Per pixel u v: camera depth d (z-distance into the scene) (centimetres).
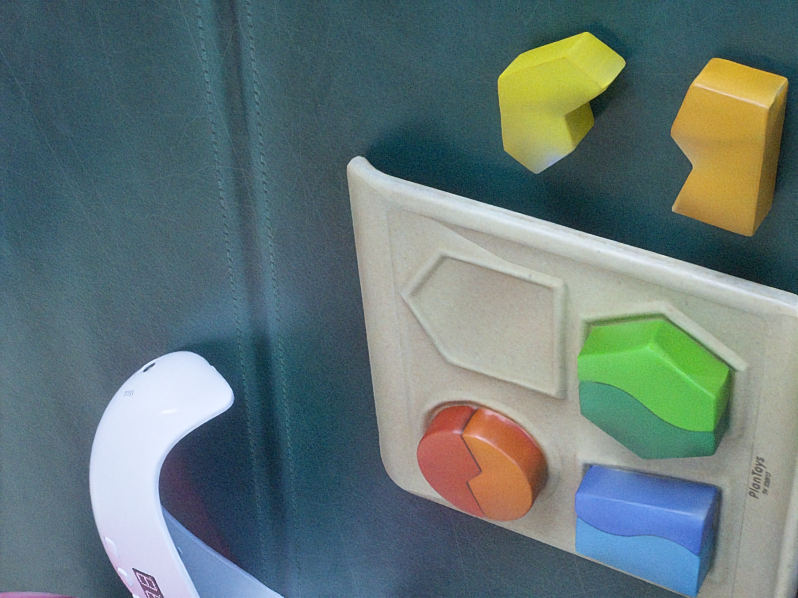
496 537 69.6
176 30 58.4
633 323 53.2
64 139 67.4
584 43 47.3
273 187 61.5
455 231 54.5
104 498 73.5
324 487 74.9
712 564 60.2
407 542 74.1
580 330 54.6
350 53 54.2
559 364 56.4
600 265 52.1
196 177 63.9
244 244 65.5
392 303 58.7
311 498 76.3
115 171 66.9
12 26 63.8
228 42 57.5
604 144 50.8
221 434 77.1
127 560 75.0
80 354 79.7
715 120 45.2
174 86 60.7
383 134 56.0
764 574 58.5
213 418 76.5
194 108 60.9
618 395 53.8
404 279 57.5
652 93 48.2
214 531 84.3
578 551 61.3
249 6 55.4
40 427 87.7
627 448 55.6
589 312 53.9
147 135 63.9
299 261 63.9
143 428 70.5
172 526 83.1
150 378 71.4
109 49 61.5
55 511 93.9
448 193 54.2
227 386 69.8
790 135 46.5
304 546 79.9
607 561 60.8
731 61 45.4
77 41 62.3
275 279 65.7
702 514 56.3
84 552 95.5
